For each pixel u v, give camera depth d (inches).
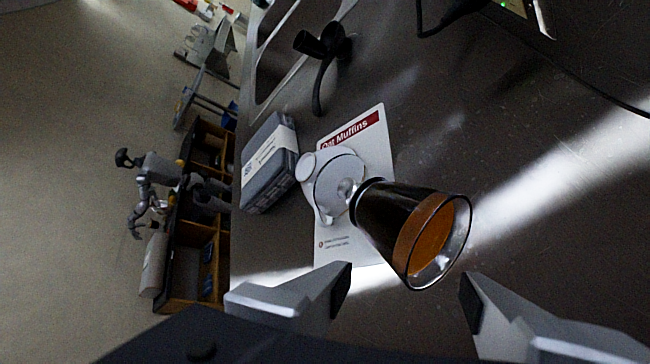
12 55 74.10
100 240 64.61
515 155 8.20
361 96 16.01
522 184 7.73
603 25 5.04
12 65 72.36
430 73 12.41
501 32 9.88
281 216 18.21
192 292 75.61
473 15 11.31
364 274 11.45
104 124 85.00
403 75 13.83
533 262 6.69
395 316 9.57
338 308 3.95
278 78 39.36
